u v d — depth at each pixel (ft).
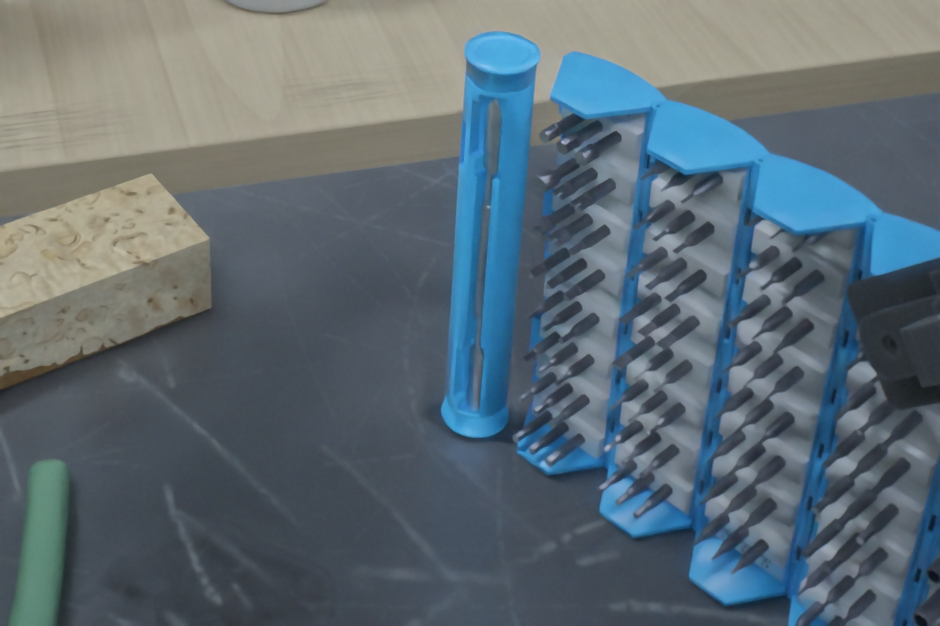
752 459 1.614
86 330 1.945
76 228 1.999
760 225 1.537
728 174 1.538
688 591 1.692
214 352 1.980
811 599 1.650
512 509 1.780
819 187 1.482
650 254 1.626
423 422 1.886
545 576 1.706
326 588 1.692
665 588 1.695
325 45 2.548
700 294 1.632
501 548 1.736
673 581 1.702
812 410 1.575
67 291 1.903
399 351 1.983
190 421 1.885
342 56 2.522
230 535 1.748
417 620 1.660
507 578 1.704
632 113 1.587
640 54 2.532
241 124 2.371
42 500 1.732
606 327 1.738
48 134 2.348
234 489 1.801
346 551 1.731
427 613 1.667
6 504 1.781
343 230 2.173
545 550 1.734
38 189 2.310
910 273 1.322
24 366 1.918
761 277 1.562
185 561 1.719
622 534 1.753
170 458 1.838
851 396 1.485
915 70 2.561
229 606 1.672
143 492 1.797
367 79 2.470
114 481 1.810
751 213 1.539
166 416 1.891
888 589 1.576
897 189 2.255
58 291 1.903
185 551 1.730
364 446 1.855
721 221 1.565
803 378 1.556
